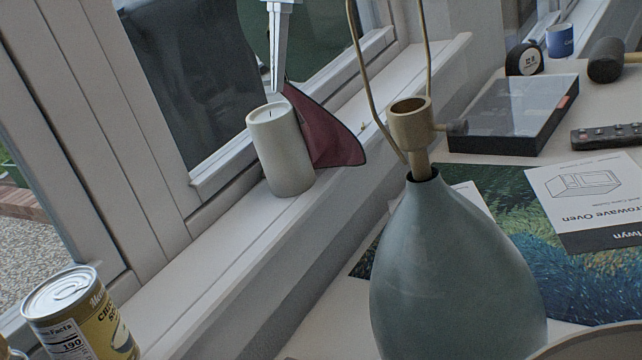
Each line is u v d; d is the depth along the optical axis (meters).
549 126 0.944
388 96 0.974
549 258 0.701
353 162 0.793
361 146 0.784
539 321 0.483
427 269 0.457
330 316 0.722
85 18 0.598
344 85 1.013
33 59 0.558
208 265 0.670
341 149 0.814
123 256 0.659
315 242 0.771
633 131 0.856
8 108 0.547
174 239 0.709
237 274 0.635
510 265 0.469
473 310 0.452
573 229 0.731
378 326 0.510
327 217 0.792
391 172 0.969
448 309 0.454
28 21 0.552
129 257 0.657
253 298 0.673
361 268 0.787
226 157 0.768
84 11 0.604
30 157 0.566
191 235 0.732
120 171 0.641
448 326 0.456
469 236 0.457
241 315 0.658
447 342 0.459
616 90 1.027
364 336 0.675
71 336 0.500
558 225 0.745
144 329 0.599
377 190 0.932
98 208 0.627
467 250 0.454
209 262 0.675
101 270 0.636
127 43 0.647
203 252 0.699
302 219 0.718
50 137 0.581
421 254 0.459
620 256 0.672
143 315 0.621
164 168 0.697
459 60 1.142
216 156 0.781
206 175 0.734
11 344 0.563
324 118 0.783
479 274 0.453
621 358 0.367
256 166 0.825
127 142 0.646
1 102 0.542
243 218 0.745
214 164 0.758
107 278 0.643
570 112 1.005
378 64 1.097
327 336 0.693
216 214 0.765
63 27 0.580
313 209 0.736
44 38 0.565
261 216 0.736
